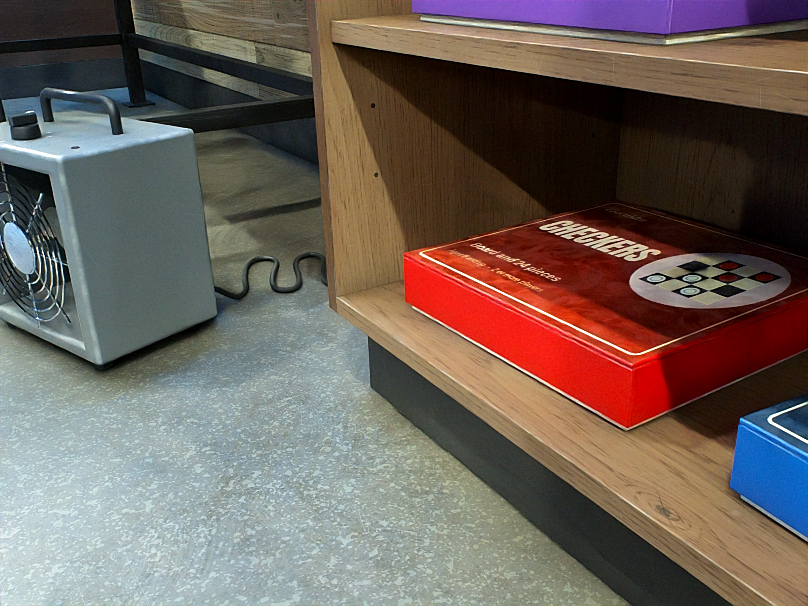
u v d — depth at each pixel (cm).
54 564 61.4
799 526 44.6
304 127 174.5
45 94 94.6
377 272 80.6
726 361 58.7
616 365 54.1
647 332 57.1
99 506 67.7
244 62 169.2
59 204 81.7
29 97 273.3
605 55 43.7
